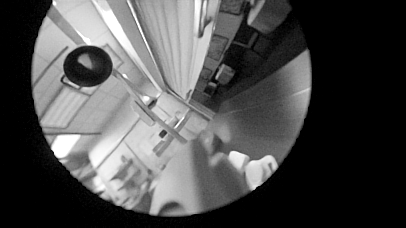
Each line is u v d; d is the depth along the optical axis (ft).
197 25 0.389
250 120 0.963
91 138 5.295
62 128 2.635
